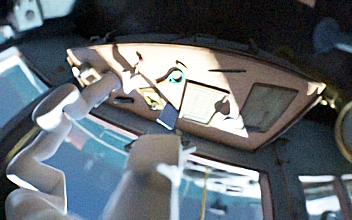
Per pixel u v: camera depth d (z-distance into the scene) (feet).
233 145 2.155
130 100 1.939
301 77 0.755
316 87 0.772
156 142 0.607
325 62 1.837
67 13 2.245
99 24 3.495
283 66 0.838
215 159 1.930
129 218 0.172
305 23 1.557
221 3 2.226
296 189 1.412
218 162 1.891
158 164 0.389
